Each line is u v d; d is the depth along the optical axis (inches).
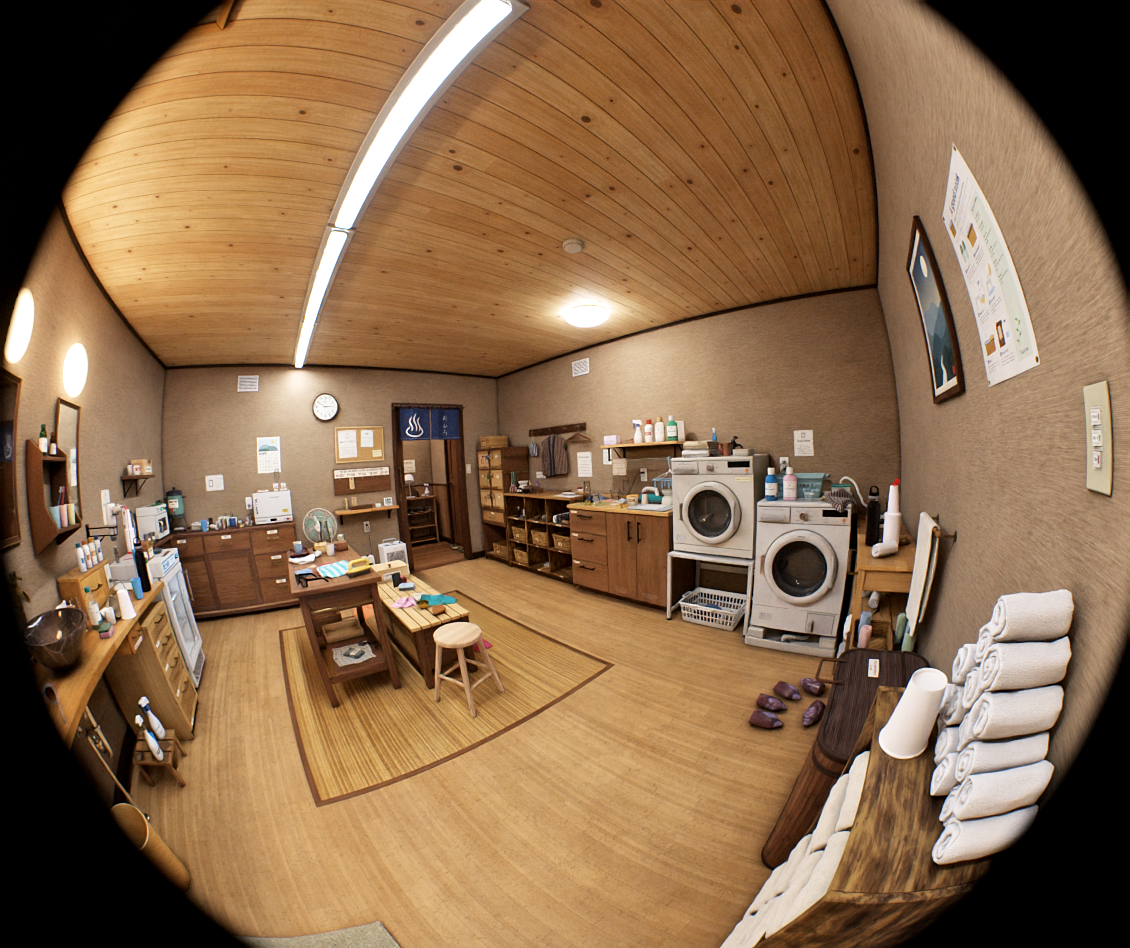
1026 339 8.01
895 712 10.79
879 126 17.39
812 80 17.95
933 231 18.48
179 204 19.55
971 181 7.11
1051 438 6.68
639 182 46.53
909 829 4.18
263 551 94.10
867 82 12.13
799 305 86.43
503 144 36.36
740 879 18.93
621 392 135.50
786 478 76.36
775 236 58.20
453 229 56.67
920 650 30.69
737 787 36.11
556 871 24.79
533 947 11.88
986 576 15.22
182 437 79.49
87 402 21.41
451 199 47.48
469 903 17.93
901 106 9.72
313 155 27.59
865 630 35.28
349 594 61.73
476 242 62.63
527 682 73.16
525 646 90.57
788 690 54.87
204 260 36.42
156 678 23.95
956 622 20.09
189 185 17.84
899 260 36.87
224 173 20.91
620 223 59.27
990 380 15.00
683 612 99.39
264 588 92.65
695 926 13.20
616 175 44.90
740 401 103.57
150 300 35.11
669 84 25.17
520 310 102.29
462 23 13.86
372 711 56.48
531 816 35.07
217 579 79.05
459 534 208.22
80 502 18.73
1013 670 4.48
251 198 29.31
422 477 222.98
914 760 8.03
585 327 121.57
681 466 98.70
